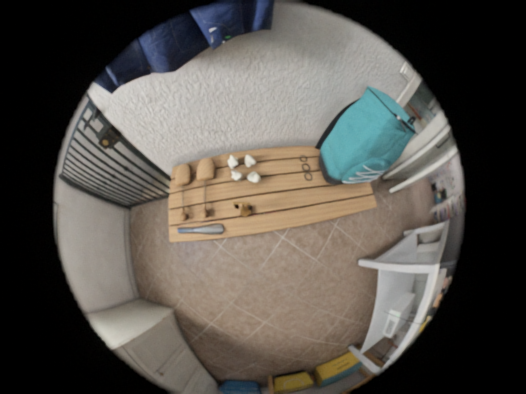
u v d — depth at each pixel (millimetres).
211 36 61
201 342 630
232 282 811
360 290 759
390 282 547
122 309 347
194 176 482
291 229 907
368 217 926
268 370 520
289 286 805
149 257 826
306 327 698
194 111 288
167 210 934
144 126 253
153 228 893
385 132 170
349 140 267
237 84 236
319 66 172
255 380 436
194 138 400
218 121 355
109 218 614
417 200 983
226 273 827
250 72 204
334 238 887
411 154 527
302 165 492
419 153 412
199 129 366
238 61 166
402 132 143
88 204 346
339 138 300
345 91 239
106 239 530
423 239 716
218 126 377
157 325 416
